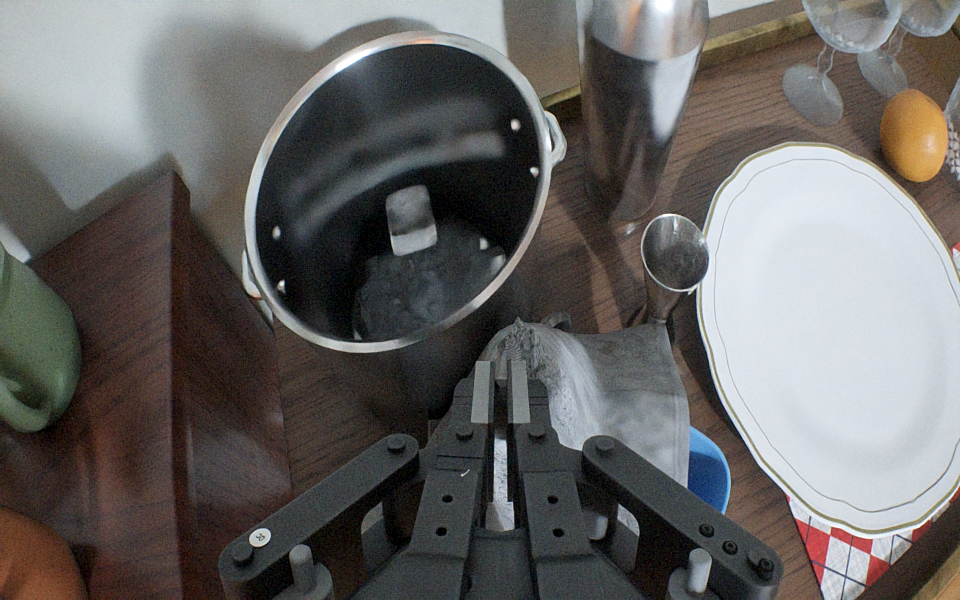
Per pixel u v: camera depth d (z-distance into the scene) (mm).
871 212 375
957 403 299
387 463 131
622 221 418
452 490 114
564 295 397
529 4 448
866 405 322
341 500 118
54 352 292
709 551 102
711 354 338
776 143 433
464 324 238
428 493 113
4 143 322
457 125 347
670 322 348
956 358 312
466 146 357
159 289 345
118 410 309
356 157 352
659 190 426
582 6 302
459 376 277
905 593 273
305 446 373
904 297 349
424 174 384
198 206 464
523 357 192
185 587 264
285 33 385
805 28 476
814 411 327
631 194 388
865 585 282
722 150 436
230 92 400
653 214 417
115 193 412
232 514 378
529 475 118
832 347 343
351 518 118
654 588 117
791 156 398
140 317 337
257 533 107
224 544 351
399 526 136
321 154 328
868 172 384
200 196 458
